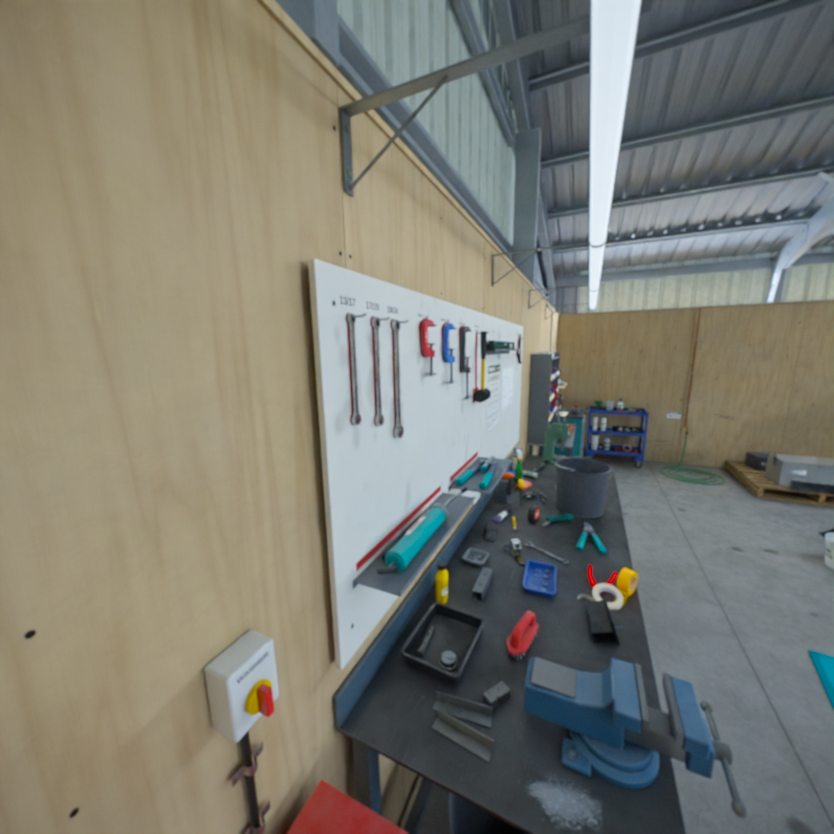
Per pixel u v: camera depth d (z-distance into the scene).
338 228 0.789
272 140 0.617
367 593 0.933
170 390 0.493
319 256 0.740
